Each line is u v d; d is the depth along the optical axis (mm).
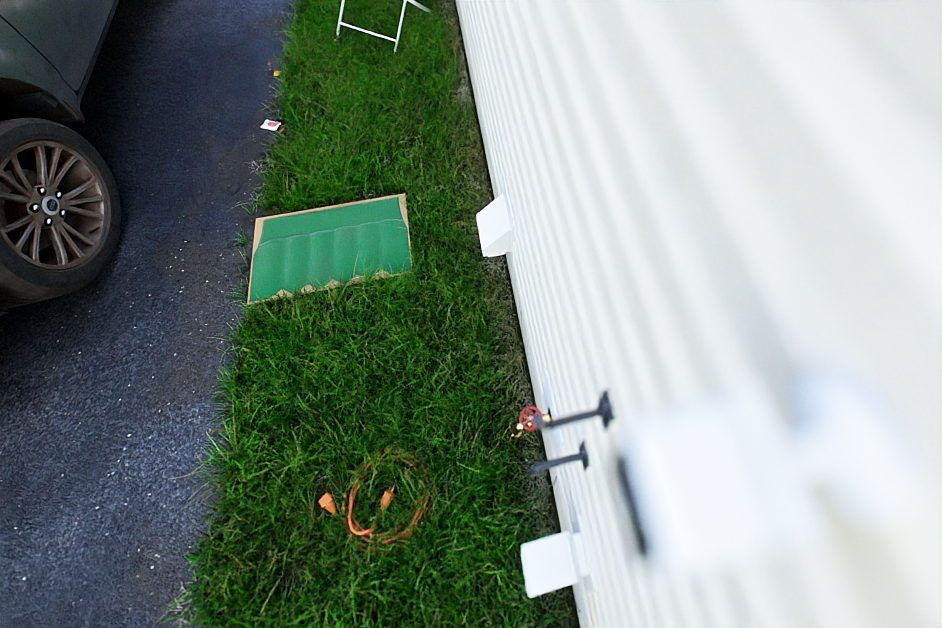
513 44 1212
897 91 228
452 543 1656
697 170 398
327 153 2518
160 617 1528
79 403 1843
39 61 2016
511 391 1911
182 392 1876
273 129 2554
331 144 2515
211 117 2667
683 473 229
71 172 2105
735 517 221
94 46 2361
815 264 279
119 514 1662
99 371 1907
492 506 1721
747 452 237
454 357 1971
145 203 2339
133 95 2728
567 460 1040
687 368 493
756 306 343
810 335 300
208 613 1521
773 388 336
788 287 315
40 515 1658
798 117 276
